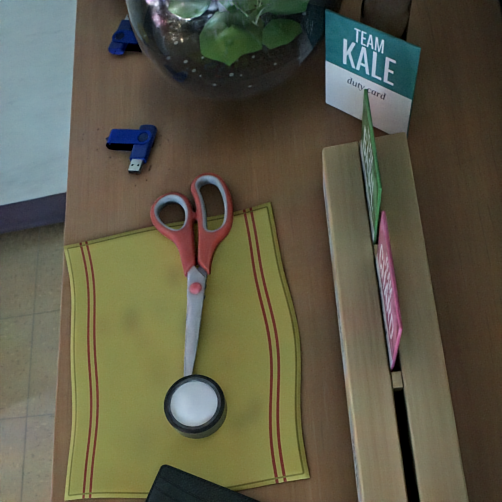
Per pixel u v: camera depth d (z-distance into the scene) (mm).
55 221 1834
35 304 1765
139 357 557
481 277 489
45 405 1649
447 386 426
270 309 533
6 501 1593
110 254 601
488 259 492
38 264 1807
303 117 587
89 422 550
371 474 422
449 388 470
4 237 1879
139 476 520
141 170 625
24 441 1633
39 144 1565
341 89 554
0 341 1760
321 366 505
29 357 1713
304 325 521
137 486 518
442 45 567
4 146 1573
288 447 491
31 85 1400
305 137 579
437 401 424
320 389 499
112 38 681
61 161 1619
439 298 494
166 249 584
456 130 536
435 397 426
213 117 619
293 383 506
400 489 414
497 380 462
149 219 602
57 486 541
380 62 498
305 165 570
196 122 623
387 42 478
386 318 439
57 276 1773
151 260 585
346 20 491
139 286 580
